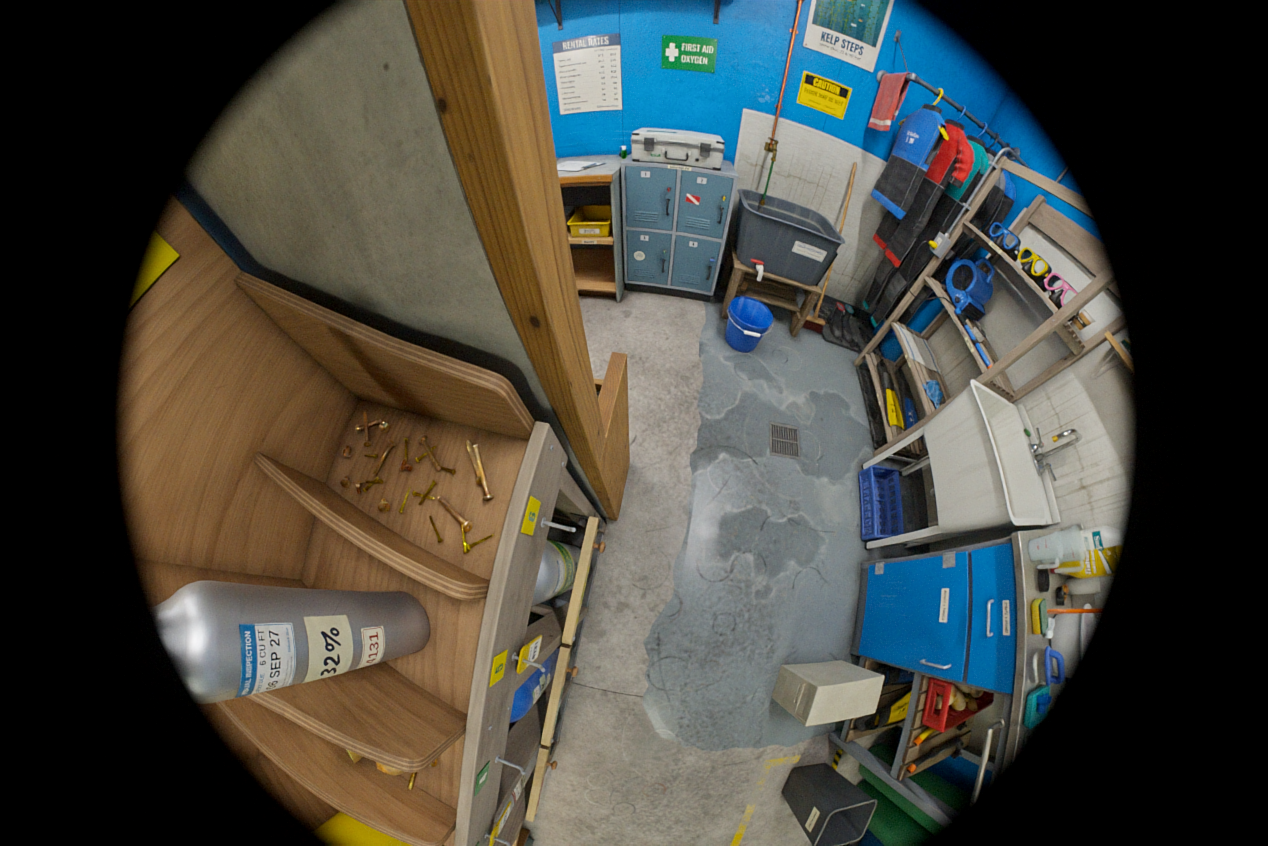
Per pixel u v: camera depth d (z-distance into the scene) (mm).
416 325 238
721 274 2007
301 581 218
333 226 114
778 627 965
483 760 150
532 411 374
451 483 313
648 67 712
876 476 1240
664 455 1368
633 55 651
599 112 1008
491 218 131
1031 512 313
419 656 209
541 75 77
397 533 280
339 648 100
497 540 284
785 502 1235
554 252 185
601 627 1021
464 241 147
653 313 1796
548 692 724
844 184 1000
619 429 760
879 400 1307
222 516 106
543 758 401
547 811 492
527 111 86
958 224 493
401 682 176
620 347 1667
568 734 754
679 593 1081
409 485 311
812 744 609
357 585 239
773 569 1096
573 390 309
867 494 1145
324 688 92
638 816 493
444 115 66
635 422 1448
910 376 1324
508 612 252
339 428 336
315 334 192
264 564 159
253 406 161
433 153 85
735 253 1462
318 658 78
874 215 1069
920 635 488
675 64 673
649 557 1161
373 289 188
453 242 147
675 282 1733
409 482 312
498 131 80
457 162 93
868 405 1459
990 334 606
